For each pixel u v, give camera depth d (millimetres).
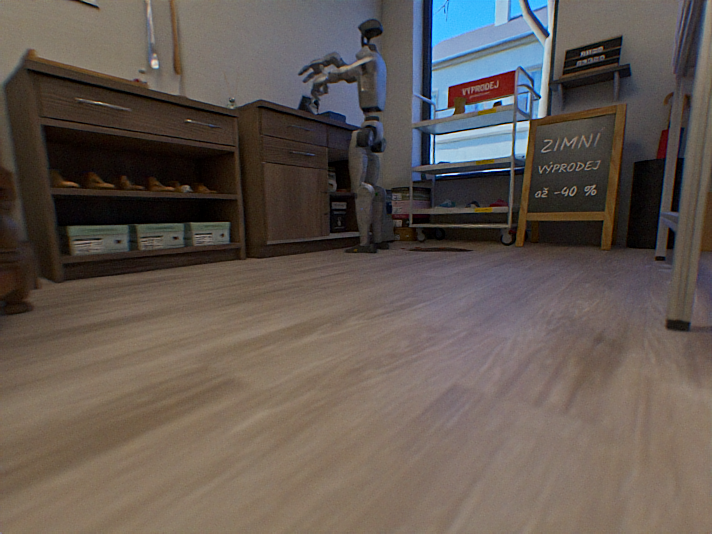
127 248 1527
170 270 1610
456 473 329
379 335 702
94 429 409
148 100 1522
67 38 1607
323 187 2222
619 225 2408
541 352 606
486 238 2959
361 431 394
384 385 498
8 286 840
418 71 3252
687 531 269
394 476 326
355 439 380
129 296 1093
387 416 422
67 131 1381
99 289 1209
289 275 1420
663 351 604
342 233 2579
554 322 766
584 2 2385
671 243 2093
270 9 2389
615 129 2105
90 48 1671
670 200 1594
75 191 1358
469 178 2965
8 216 895
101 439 390
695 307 866
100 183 1484
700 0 977
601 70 2219
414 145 3301
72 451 372
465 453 356
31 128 1279
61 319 857
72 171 1643
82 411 448
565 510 288
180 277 1419
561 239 2626
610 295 999
